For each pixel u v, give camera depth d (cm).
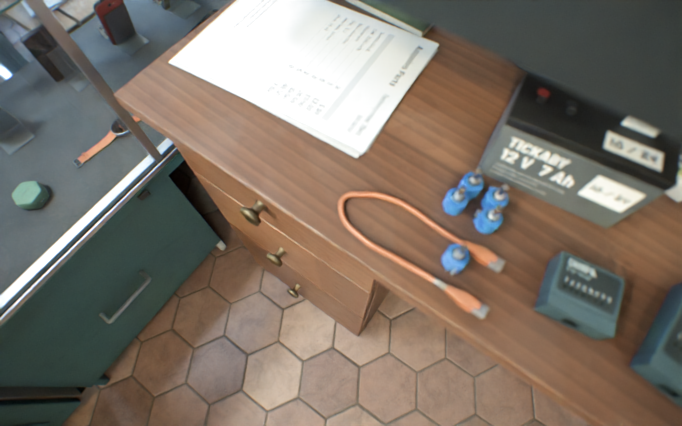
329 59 48.5
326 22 51.7
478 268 36.4
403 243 37.7
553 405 95.8
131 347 103.2
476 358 101.3
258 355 102.3
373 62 48.1
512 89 46.5
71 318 71.9
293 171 41.4
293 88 46.3
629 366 32.1
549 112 33.0
